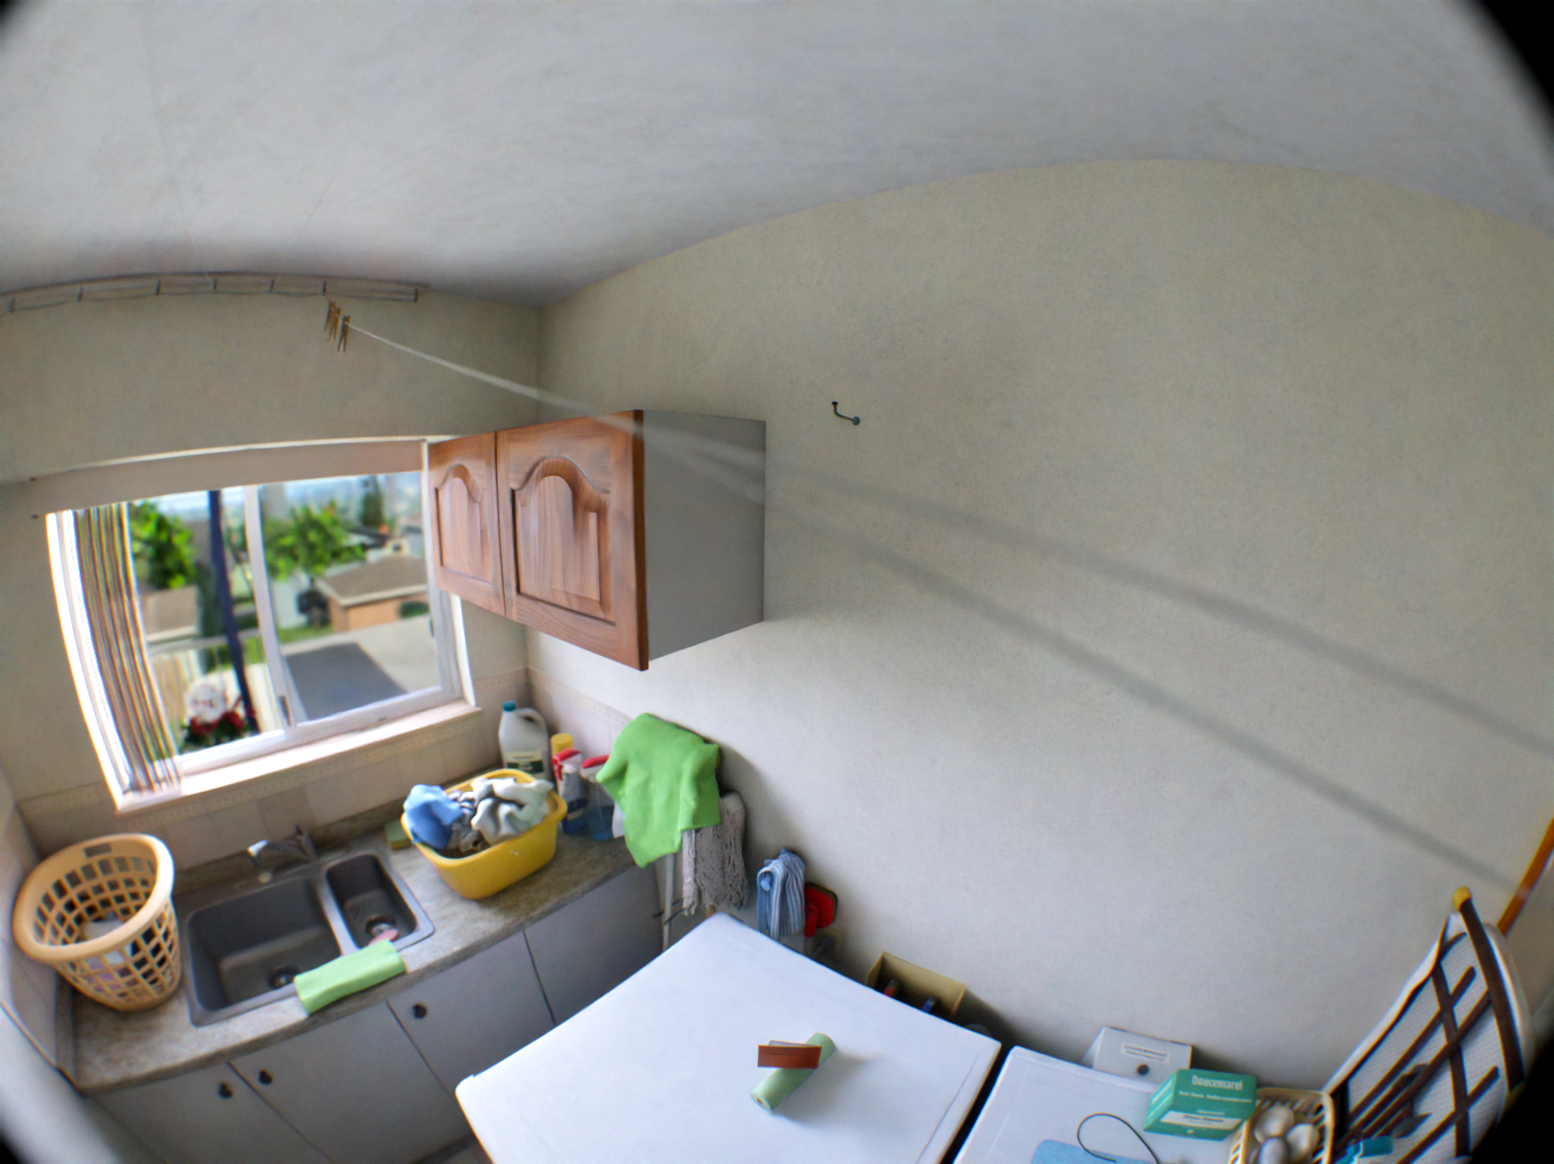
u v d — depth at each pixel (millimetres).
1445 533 323
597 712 1506
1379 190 275
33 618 539
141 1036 367
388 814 1356
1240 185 429
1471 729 284
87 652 717
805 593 1009
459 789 1330
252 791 1032
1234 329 498
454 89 439
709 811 1093
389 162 562
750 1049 742
